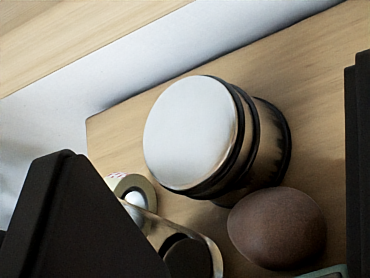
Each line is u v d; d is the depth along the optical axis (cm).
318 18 71.3
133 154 80.1
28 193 12.9
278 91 72.1
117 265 13.4
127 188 74.2
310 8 73.4
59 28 20.2
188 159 66.5
